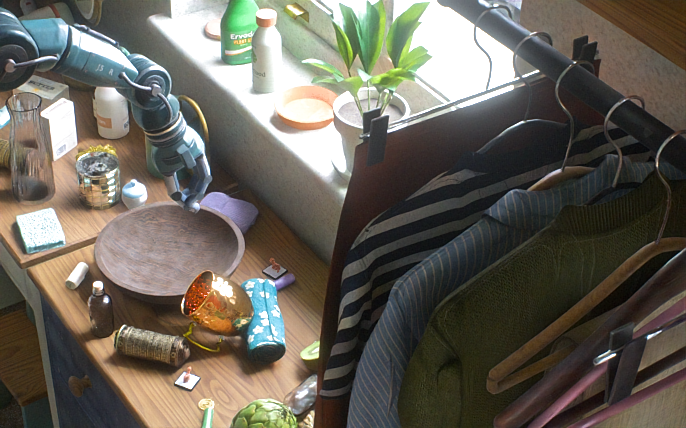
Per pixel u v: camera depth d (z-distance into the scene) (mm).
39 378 2987
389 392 1351
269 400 2095
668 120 1670
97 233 2570
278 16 2695
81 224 2587
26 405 2963
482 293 1251
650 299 1202
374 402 1366
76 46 1881
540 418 1168
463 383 1289
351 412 1378
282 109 2531
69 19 3053
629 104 1237
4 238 2548
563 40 1788
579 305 1241
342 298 1381
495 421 1169
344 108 2364
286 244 2544
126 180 2699
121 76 1937
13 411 3238
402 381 1288
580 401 1295
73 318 2367
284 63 2668
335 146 2412
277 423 2063
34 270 2462
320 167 2404
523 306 1285
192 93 2821
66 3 3276
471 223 1391
